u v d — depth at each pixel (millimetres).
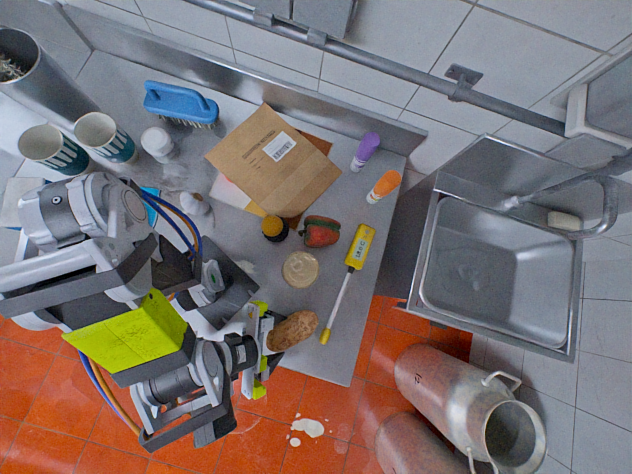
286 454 1243
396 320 1425
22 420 1163
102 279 176
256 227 560
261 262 547
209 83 600
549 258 694
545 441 817
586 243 808
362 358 1367
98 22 523
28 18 578
